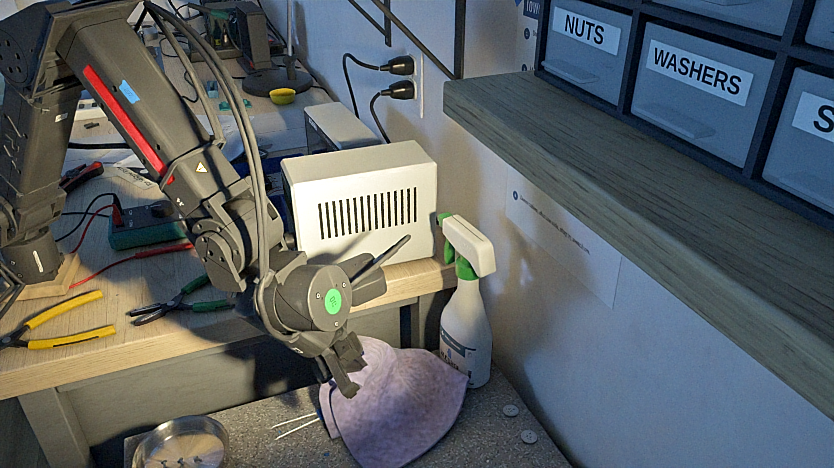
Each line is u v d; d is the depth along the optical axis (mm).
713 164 242
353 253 821
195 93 1497
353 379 735
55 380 713
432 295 914
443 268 858
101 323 756
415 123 1021
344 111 1060
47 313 757
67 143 689
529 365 809
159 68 565
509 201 767
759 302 173
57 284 797
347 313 590
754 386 464
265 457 732
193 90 1517
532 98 317
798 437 436
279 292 565
